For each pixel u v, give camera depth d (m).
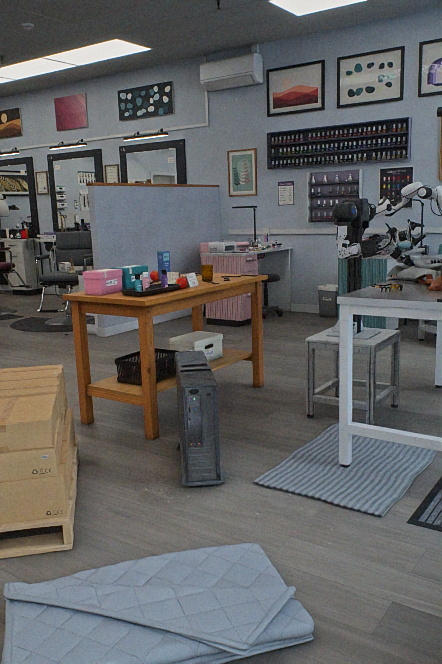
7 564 2.216
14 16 5.696
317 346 3.506
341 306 2.773
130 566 2.050
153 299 3.216
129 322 6.463
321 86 6.605
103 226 6.057
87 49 6.889
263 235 7.365
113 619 1.762
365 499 2.594
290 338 5.822
